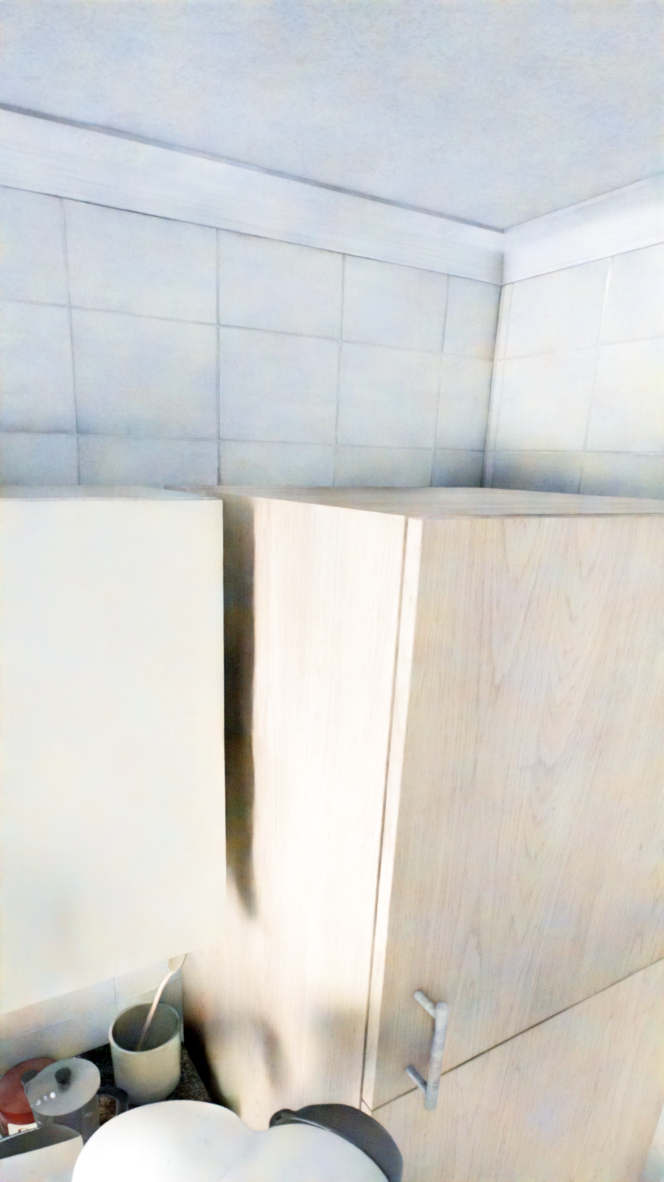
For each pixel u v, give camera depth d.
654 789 0.815
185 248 0.943
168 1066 1.146
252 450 1.080
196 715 0.786
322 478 1.156
